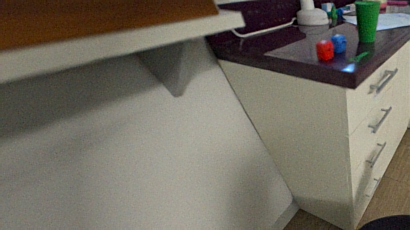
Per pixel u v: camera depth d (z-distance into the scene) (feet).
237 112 1.957
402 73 2.525
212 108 1.725
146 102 1.322
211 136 1.801
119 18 0.665
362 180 2.513
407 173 4.456
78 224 1.227
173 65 1.101
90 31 0.622
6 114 0.903
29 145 0.983
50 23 0.558
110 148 1.242
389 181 4.287
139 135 1.347
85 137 1.136
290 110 1.636
